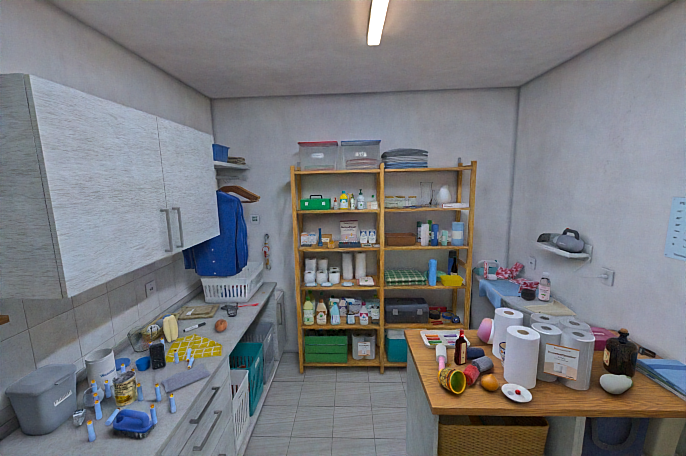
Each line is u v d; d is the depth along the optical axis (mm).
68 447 1058
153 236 1445
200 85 2448
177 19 1464
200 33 1606
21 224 968
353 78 2369
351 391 2599
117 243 1220
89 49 1509
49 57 1306
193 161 1829
